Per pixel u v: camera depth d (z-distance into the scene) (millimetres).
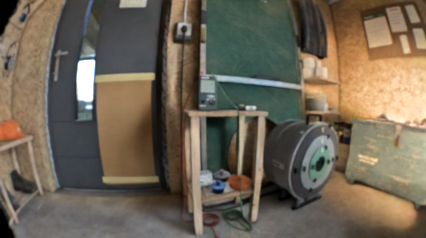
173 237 664
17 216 258
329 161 887
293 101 1243
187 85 1055
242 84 1074
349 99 1547
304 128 881
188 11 990
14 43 348
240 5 1062
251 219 802
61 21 701
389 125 778
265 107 1145
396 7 669
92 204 787
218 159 1022
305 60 1319
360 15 1165
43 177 696
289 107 1225
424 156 466
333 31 1583
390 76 1015
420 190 441
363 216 654
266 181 1324
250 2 1096
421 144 504
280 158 900
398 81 932
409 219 397
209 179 845
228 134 1044
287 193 1100
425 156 457
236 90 1061
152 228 708
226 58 1031
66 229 482
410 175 565
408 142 618
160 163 1137
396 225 435
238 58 1059
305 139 811
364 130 996
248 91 1090
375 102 1226
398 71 912
